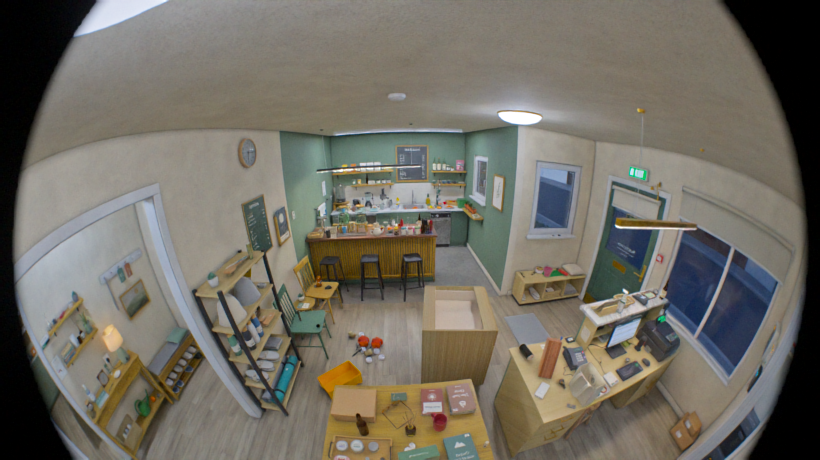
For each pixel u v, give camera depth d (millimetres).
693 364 1120
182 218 1180
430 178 5541
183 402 1585
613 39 306
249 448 1405
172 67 323
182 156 1110
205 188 1415
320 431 1751
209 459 1123
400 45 614
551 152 2912
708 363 897
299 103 1331
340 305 3636
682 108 452
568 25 334
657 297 1633
